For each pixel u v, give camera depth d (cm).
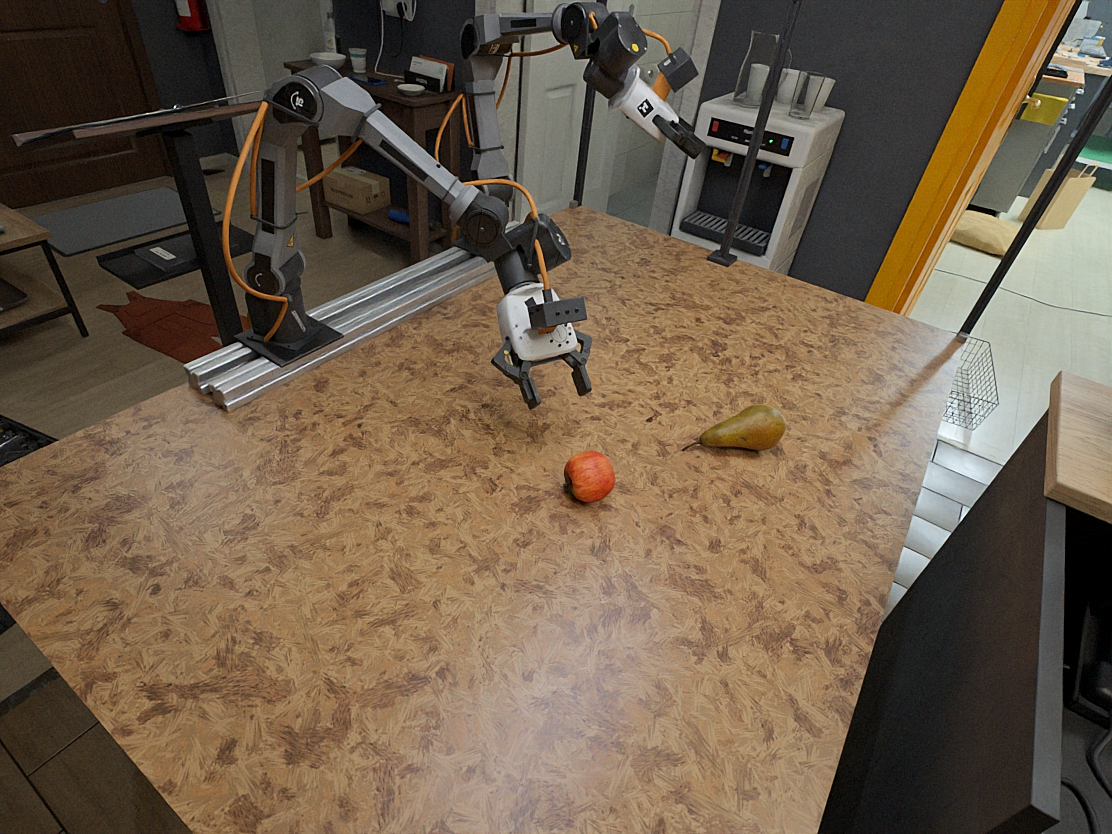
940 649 74.1
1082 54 480.0
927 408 113.8
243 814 54.8
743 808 58.8
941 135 175.2
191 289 267.6
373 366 108.4
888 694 85.8
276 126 79.9
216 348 234.9
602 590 76.5
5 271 238.0
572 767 60.3
